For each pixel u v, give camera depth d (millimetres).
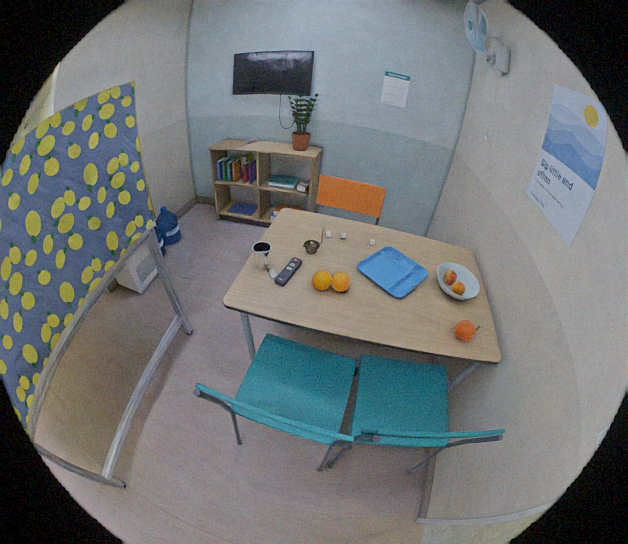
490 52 967
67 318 590
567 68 284
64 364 1204
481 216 1329
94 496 559
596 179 375
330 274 1120
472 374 1066
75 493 442
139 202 909
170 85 1726
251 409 599
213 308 1834
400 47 1418
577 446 243
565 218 579
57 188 458
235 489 965
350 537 789
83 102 414
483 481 596
